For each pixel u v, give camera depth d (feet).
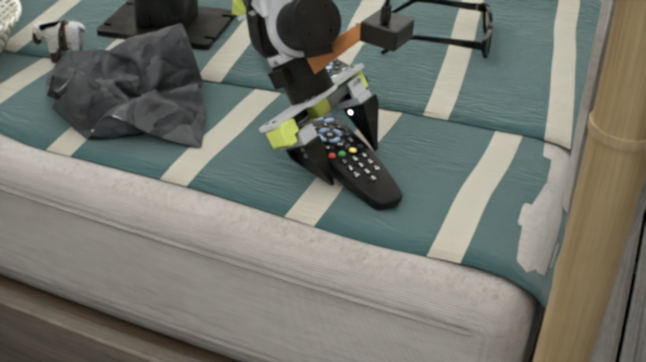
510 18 4.634
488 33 4.147
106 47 4.186
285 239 3.099
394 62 4.155
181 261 3.279
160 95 3.564
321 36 2.995
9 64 4.038
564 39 4.419
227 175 3.346
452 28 4.498
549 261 3.199
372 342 3.106
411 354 3.063
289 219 3.150
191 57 3.771
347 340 3.150
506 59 4.228
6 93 3.809
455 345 2.962
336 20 3.019
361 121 3.416
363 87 3.415
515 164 3.473
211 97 3.833
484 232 3.099
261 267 3.132
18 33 4.295
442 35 4.424
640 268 5.880
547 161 3.529
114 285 3.512
